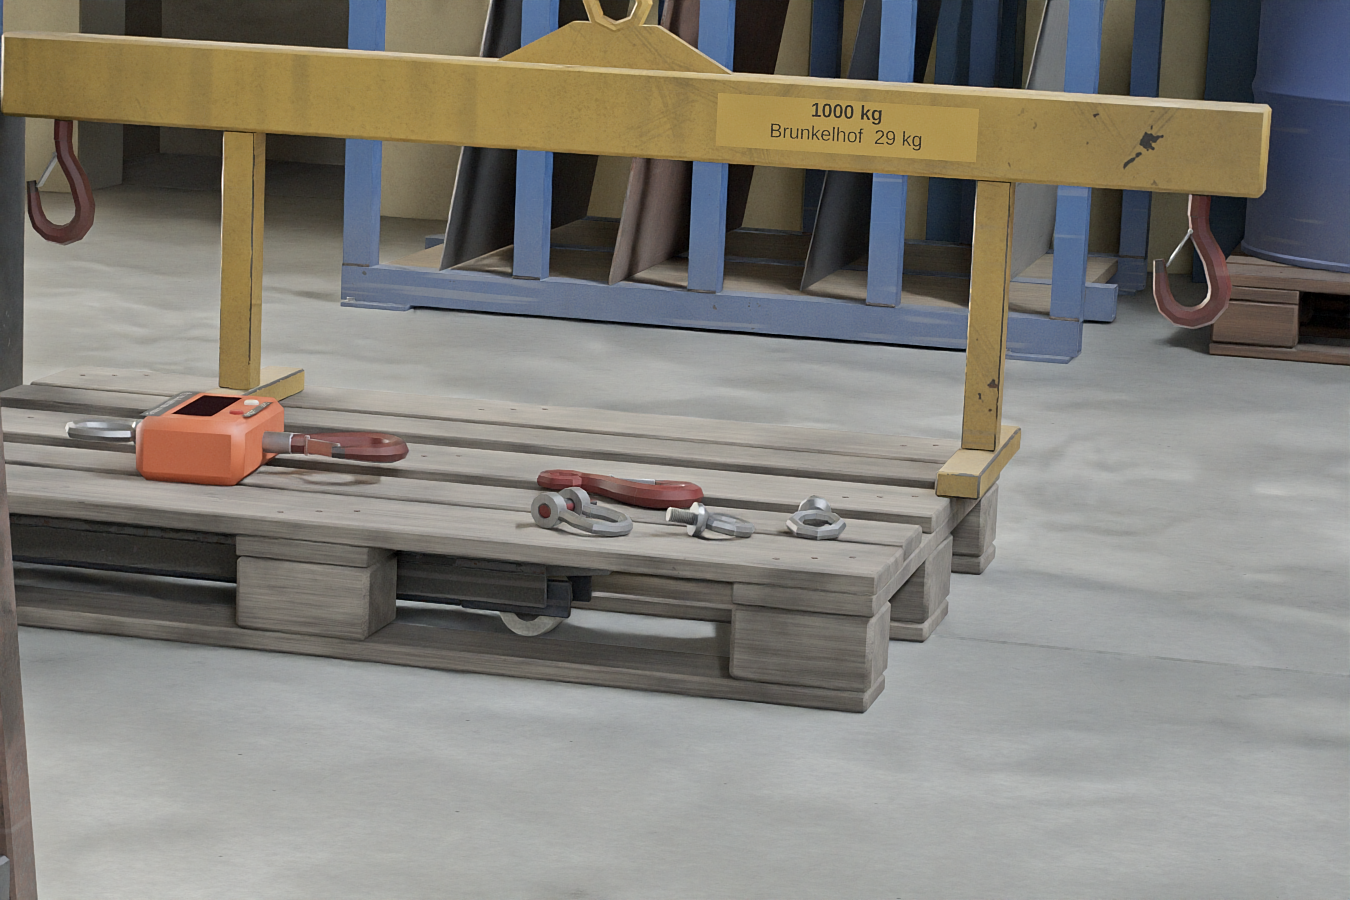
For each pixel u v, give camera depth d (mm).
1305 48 6049
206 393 3911
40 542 3812
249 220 4153
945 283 6268
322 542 3593
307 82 4097
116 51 4145
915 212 7194
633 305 6020
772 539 3598
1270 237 6157
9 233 4298
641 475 3915
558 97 4031
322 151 8495
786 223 7265
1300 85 6064
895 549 3575
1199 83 7009
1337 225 6036
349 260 6140
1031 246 6515
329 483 3791
